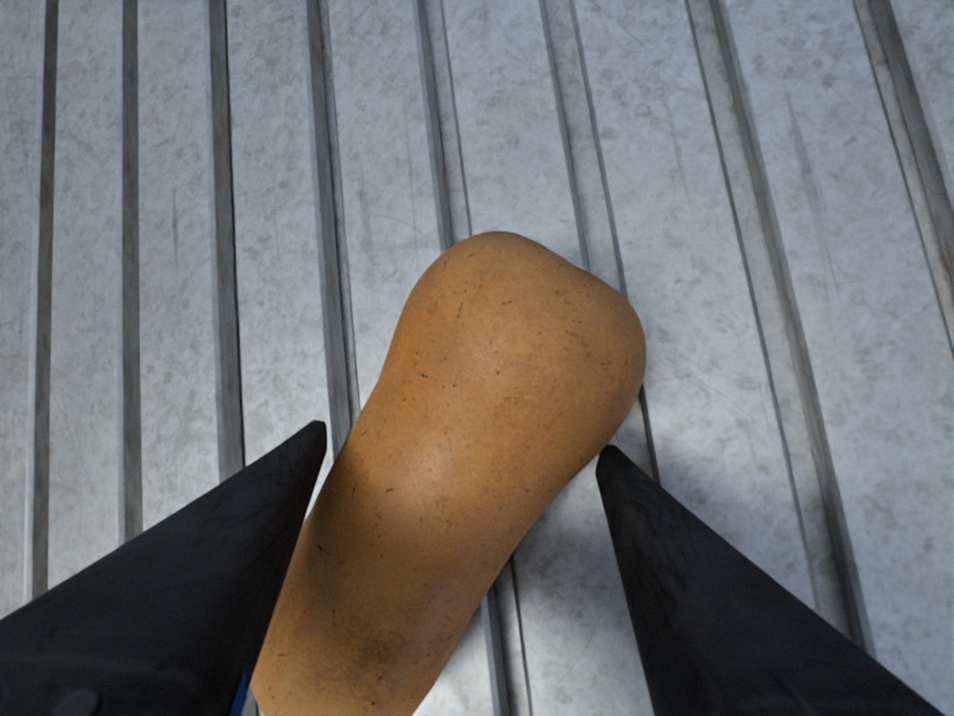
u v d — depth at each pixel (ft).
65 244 0.729
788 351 0.524
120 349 0.684
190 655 0.245
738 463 0.486
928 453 0.450
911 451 0.453
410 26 0.637
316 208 0.637
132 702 0.221
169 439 0.643
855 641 0.470
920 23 0.497
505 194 0.578
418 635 0.400
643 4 0.568
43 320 0.739
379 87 0.636
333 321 0.626
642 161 0.545
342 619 0.394
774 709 0.247
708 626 0.291
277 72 0.678
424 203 0.600
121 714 0.216
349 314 0.649
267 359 0.623
